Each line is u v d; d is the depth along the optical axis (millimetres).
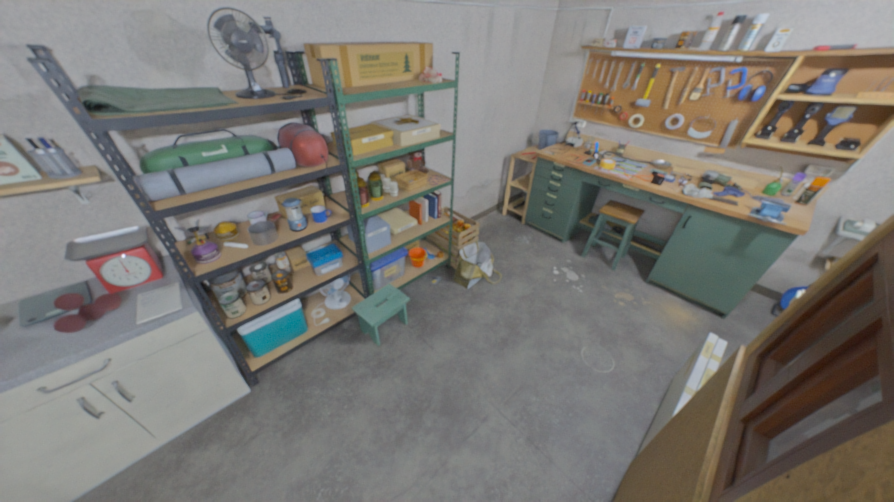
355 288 2669
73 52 1305
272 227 1745
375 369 2176
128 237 1561
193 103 1329
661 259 2771
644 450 1600
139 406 1556
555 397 2046
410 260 2953
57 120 1349
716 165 2722
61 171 1376
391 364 2210
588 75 3148
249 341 1979
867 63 2099
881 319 606
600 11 2906
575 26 3091
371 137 1939
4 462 1336
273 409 1950
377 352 2286
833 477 442
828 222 2448
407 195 2287
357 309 2259
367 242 2276
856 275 805
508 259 3213
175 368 1585
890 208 2256
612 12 2847
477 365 2219
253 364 2049
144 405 1569
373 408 1962
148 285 1582
